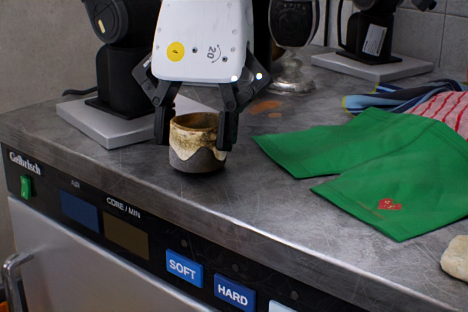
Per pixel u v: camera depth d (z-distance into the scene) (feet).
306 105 2.725
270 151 2.168
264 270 1.719
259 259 1.680
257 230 1.654
